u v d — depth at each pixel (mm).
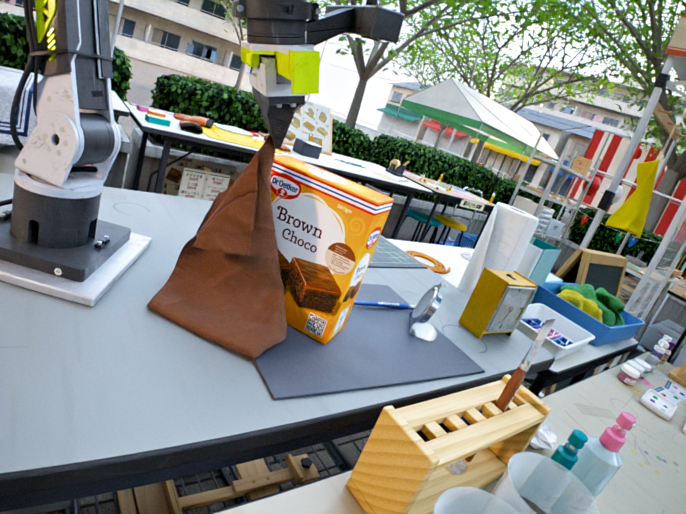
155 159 2396
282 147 2126
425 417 347
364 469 343
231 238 423
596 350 915
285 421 356
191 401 339
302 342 475
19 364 304
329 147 2653
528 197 4953
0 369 292
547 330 374
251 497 732
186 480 1040
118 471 269
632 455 547
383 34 353
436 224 3135
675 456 577
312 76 318
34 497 274
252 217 418
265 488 760
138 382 337
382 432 330
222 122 2578
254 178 416
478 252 894
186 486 1023
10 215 456
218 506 1003
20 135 1354
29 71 375
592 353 887
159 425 305
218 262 465
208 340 425
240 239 423
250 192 417
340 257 457
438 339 599
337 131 3061
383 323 589
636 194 2244
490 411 388
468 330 676
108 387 320
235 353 420
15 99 380
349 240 449
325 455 1287
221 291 465
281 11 341
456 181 4037
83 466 252
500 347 654
